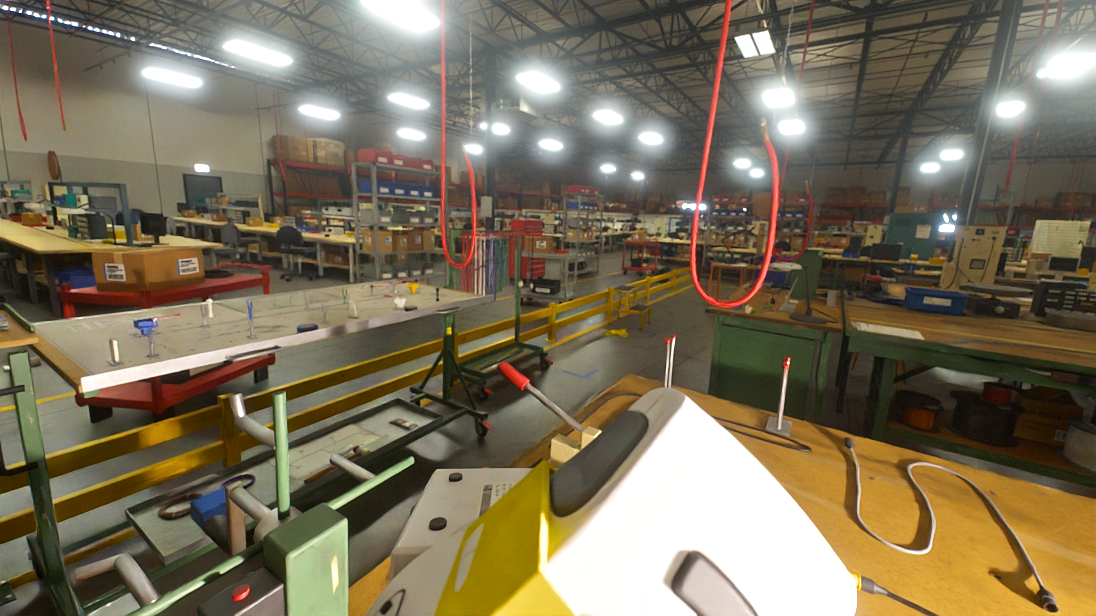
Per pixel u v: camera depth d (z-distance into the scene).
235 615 0.393
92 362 1.318
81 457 1.836
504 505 0.108
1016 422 2.542
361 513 2.062
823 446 1.188
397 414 2.668
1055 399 2.506
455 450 2.592
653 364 4.239
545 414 3.084
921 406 2.560
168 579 1.702
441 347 3.411
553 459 0.859
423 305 2.210
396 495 2.188
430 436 2.738
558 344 4.732
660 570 0.089
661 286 7.974
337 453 0.625
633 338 5.109
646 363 4.257
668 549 0.091
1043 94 2.357
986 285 3.232
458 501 0.170
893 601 0.722
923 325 2.675
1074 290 3.031
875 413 2.635
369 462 2.204
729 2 1.247
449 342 2.823
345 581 0.476
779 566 0.097
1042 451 2.397
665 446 0.097
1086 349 2.307
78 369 1.264
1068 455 2.320
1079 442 2.266
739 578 0.094
